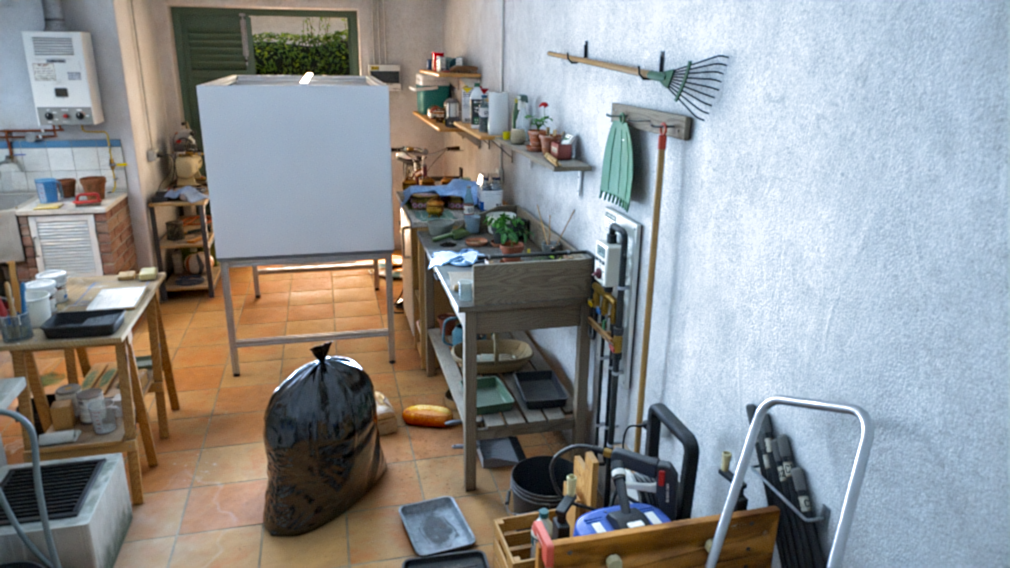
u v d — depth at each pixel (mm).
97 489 2534
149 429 3108
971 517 1248
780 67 1688
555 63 3289
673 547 1658
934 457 1319
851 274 1503
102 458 2724
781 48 1679
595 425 2895
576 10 2980
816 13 1551
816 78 1568
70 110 4507
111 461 2705
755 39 1776
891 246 1391
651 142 2378
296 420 2681
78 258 4465
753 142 1812
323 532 2785
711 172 2015
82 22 4563
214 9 5884
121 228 4727
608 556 1619
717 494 2095
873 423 1465
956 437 1268
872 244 1439
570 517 2451
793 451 1730
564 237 3319
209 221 5869
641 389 2419
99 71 4670
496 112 3922
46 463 2686
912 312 1349
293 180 3805
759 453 1820
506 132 3664
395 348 4500
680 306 2252
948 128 1245
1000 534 1195
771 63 1721
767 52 1733
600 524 1801
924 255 1313
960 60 1212
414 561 2602
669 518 1902
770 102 1732
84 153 4780
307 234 3910
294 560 2631
